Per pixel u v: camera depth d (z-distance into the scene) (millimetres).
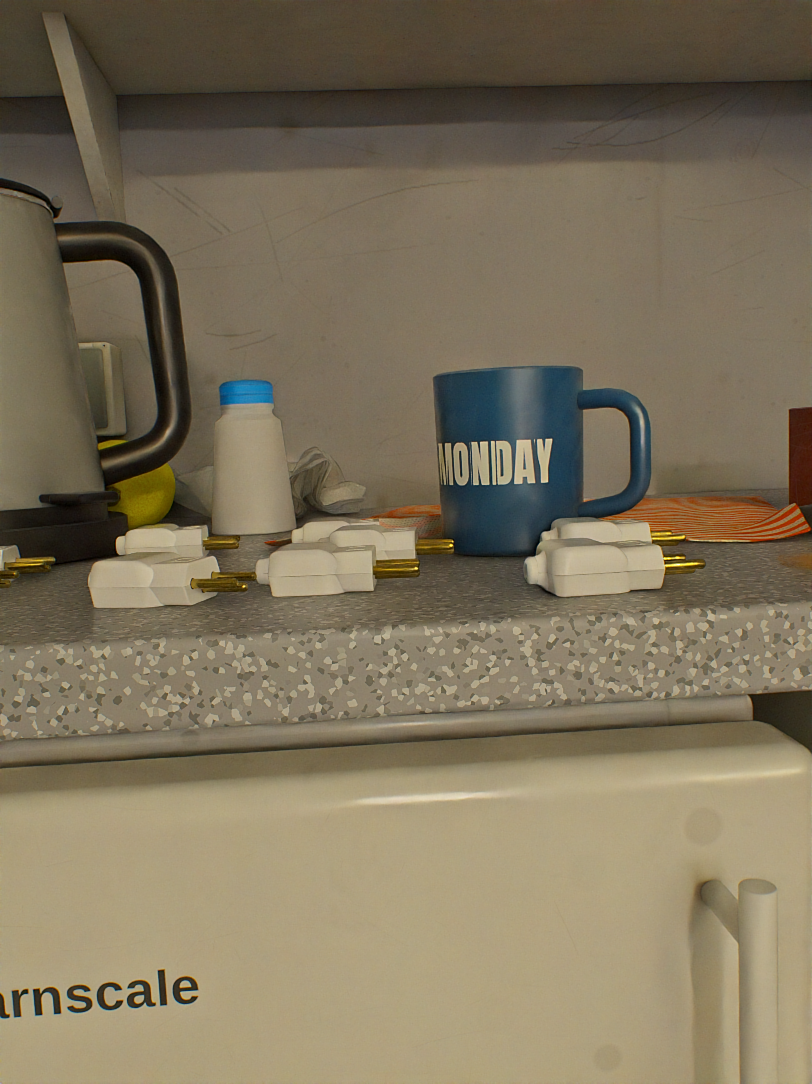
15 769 370
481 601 367
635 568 369
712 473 944
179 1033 346
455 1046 353
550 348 921
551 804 347
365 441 918
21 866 336
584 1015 356
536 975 353
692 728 384
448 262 907
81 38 748
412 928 348
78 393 588
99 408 842
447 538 500
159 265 624
